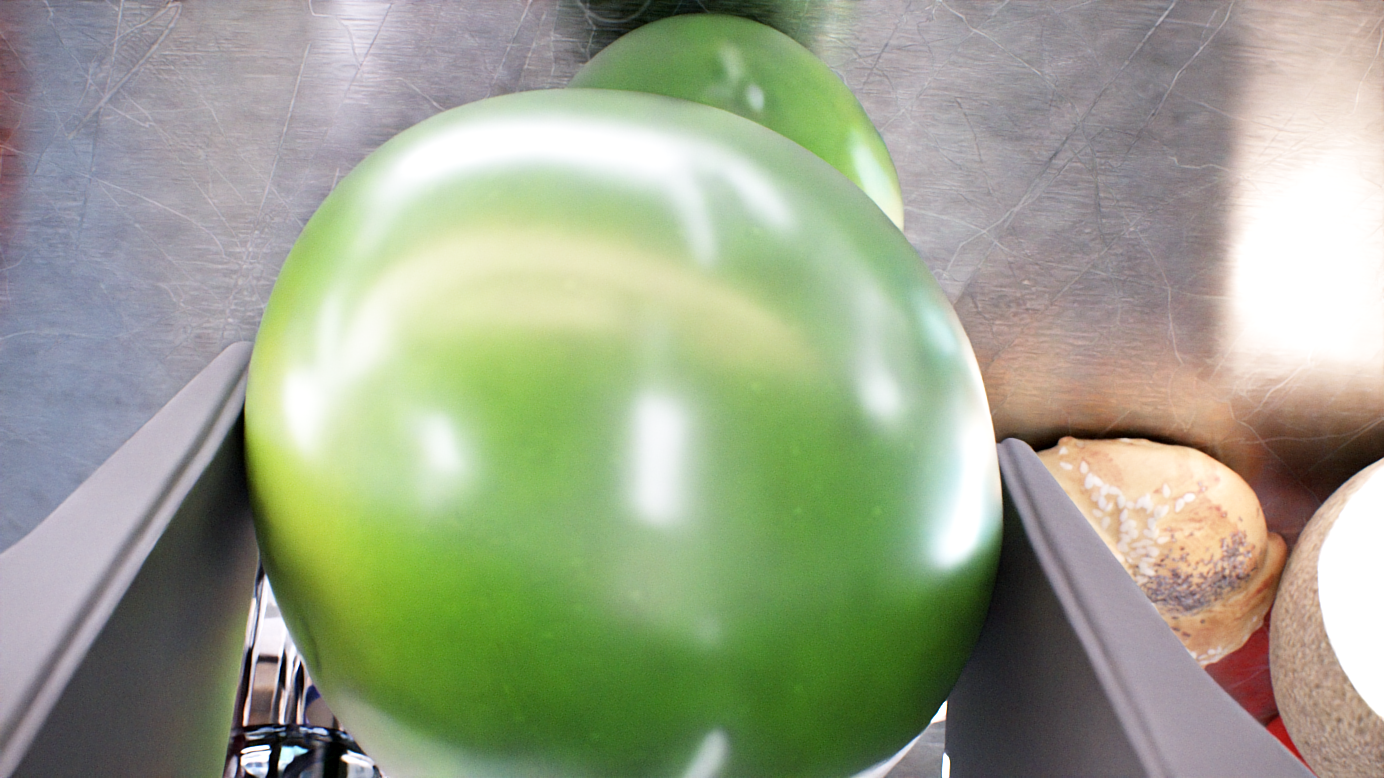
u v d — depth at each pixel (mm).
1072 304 254
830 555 78
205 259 243
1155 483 274
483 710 78
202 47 207
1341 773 267
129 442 86
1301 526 312
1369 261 245
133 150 223
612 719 76
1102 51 210
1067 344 262
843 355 80
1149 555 276
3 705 63
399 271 79
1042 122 221
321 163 226
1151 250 243
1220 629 292
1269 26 205
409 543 77
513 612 75
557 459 74
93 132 220
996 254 244
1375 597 253
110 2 200
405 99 217
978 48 210
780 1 203
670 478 75
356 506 78
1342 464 293
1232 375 270
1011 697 93
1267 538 294
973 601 87
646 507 74
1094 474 275
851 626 79
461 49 209
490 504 75
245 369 97
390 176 83
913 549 81
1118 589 88
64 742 67
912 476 81
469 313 77
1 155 222
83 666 68
